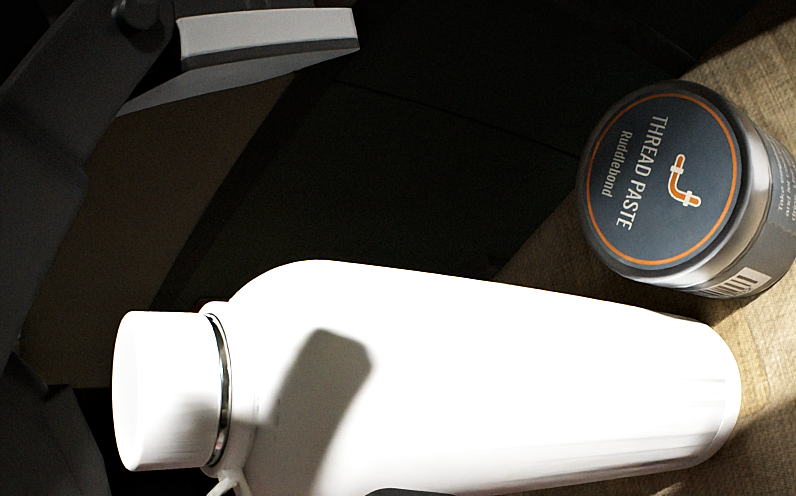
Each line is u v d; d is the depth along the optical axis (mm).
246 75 77
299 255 841
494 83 554
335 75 499
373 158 649
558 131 652
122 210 622
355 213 761
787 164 263
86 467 52
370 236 829
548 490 437
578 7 383
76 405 51
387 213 777
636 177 281
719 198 249
